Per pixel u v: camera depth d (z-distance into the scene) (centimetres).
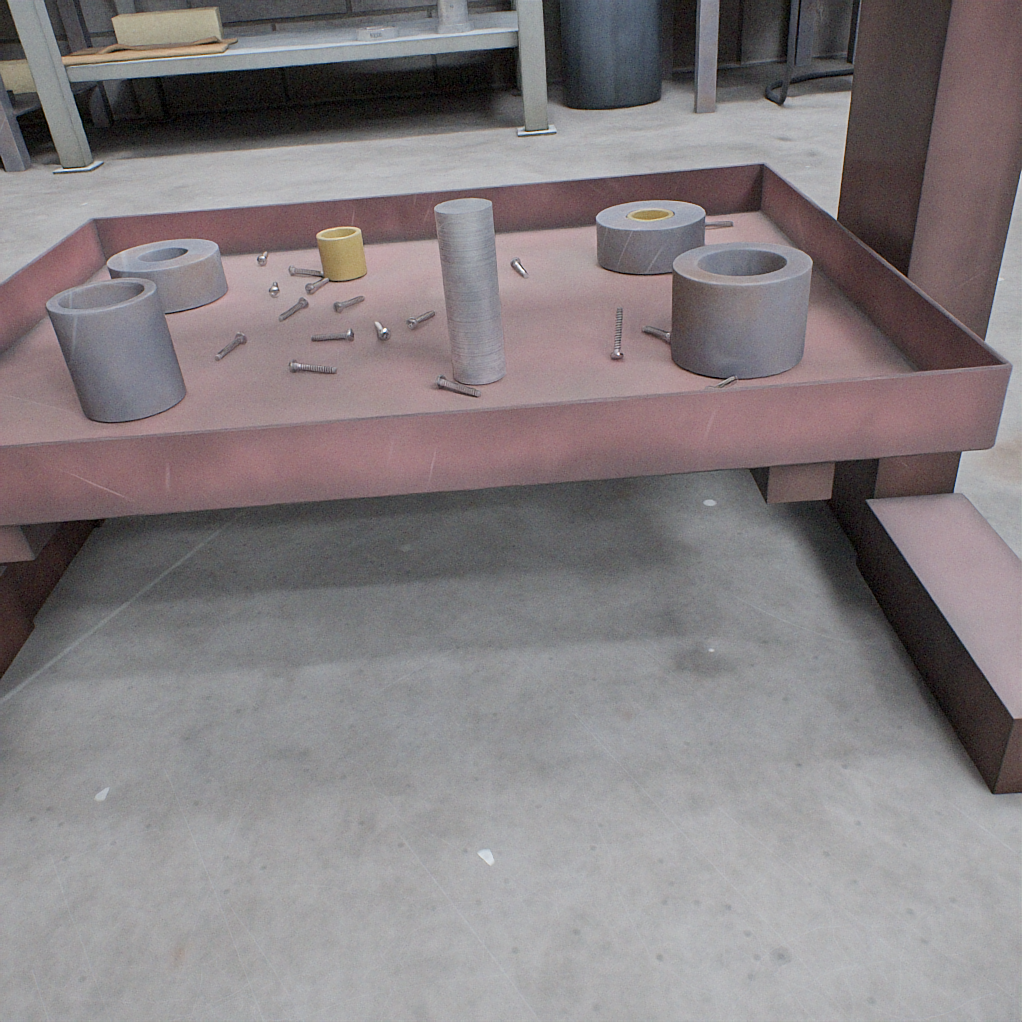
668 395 38.8
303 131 219.5
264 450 39.7
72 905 43.4
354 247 66.1
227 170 186.9
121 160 204.1
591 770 47.7
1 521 41.3
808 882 41.4
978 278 50.9
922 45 47.1
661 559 62.9
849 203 58.5
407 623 59.1
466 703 52.6
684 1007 37.2
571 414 39.1
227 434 39.3
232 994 39.1
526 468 40.4
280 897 42.8
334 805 47.1
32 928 42.6
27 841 46.8
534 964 39.1
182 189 174.7
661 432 39.7
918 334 46.8
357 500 72.7
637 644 55.7
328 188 166.7
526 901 41.7
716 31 191.9
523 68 188.1
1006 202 48.8
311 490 40.8
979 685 45.0
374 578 63.6
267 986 39.3
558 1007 37.5
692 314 47.4
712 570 61.4
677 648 55.2
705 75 196.1
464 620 59.0
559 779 47.4
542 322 57.1
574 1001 37.7
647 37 207.2
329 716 52.6
